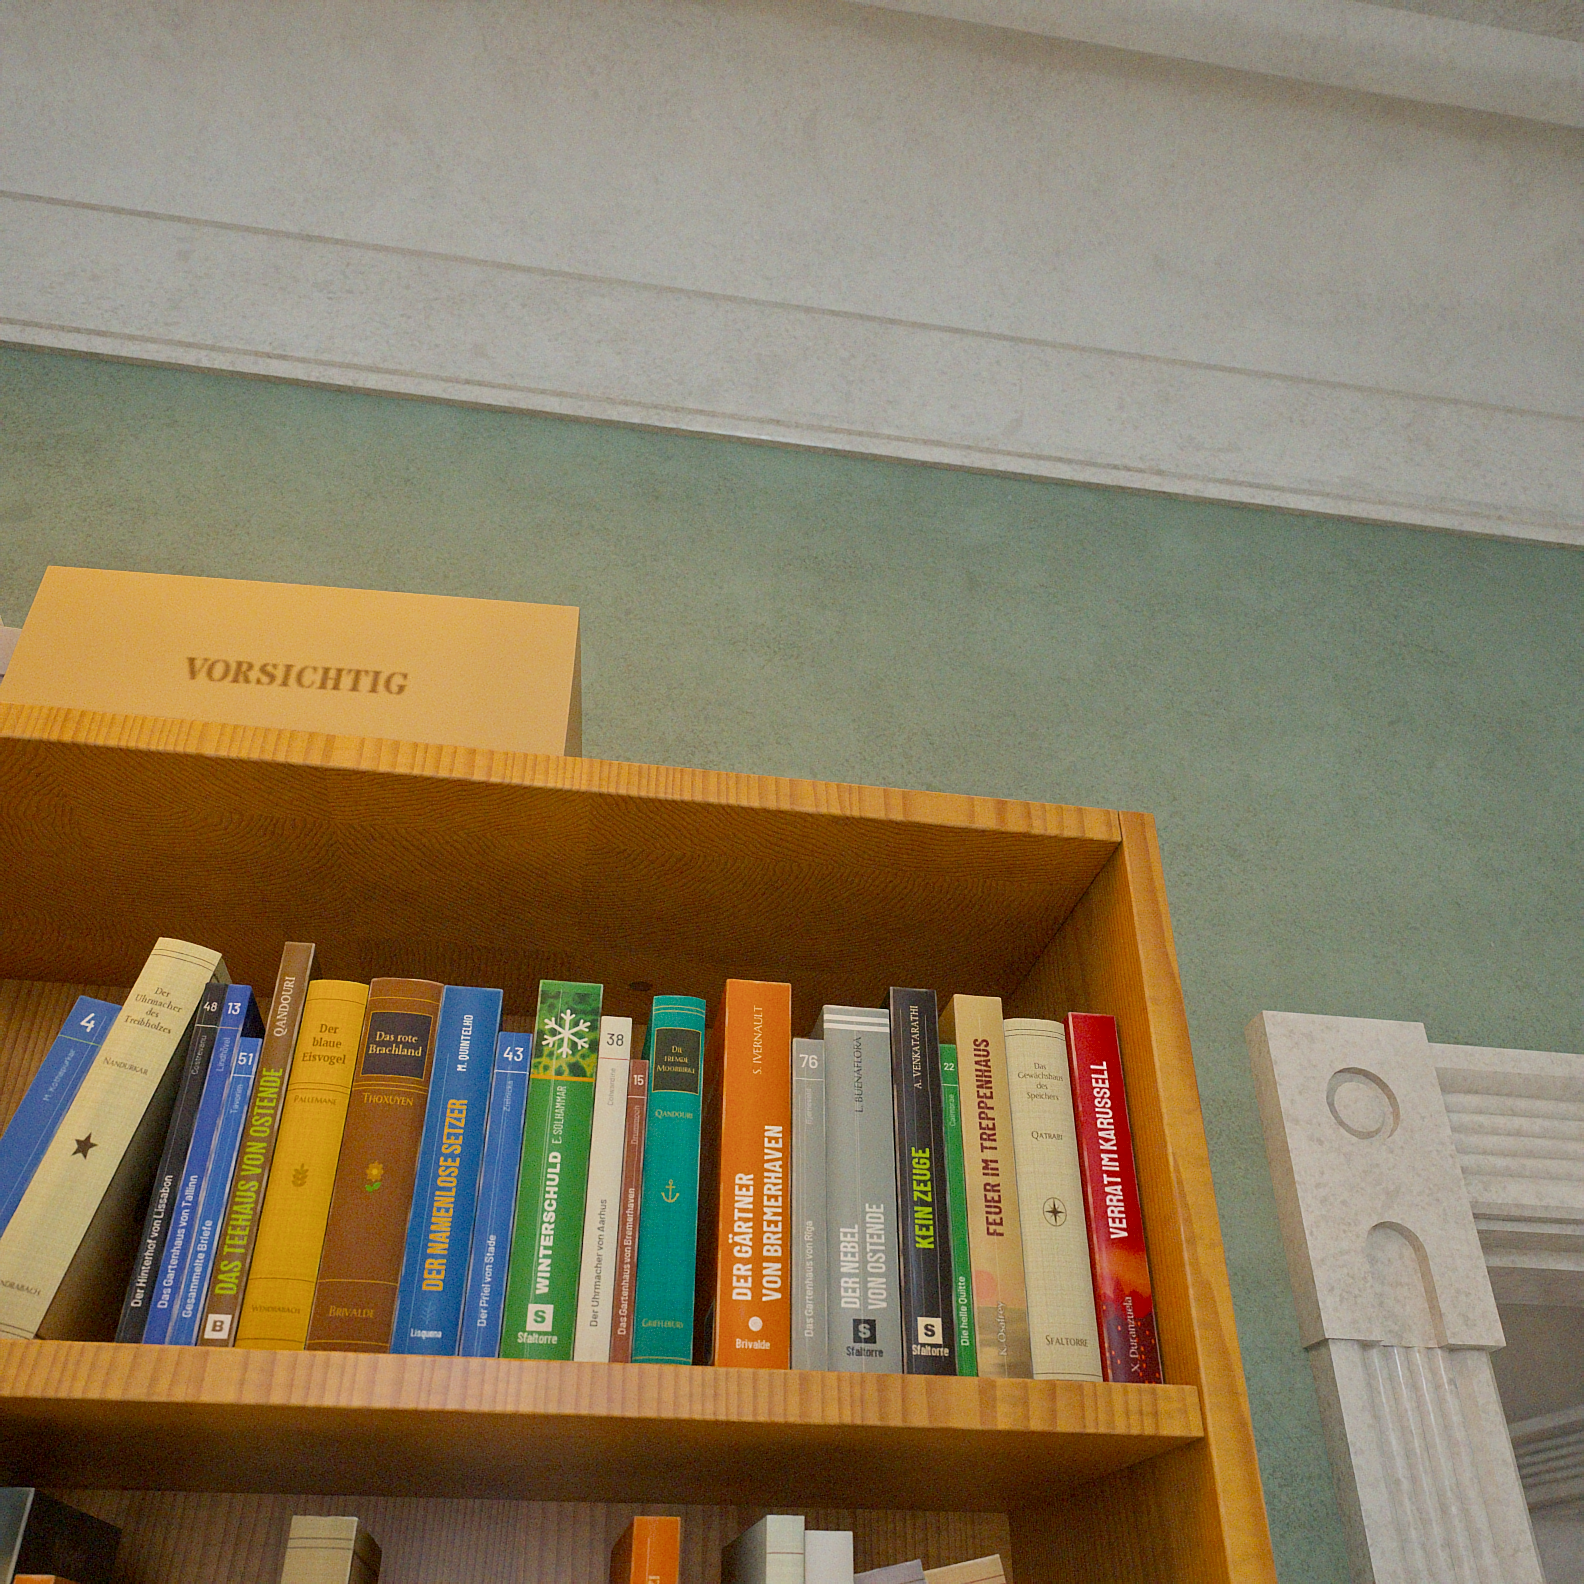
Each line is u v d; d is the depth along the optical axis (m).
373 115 1.483
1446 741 1.342
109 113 1.450
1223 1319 0.661
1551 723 1.378
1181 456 1.499
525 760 0.763
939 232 1.569
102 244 1.401
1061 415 1.503
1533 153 1.576
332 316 1.400
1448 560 1.481
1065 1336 0.684
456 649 0.849
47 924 0.892
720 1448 0.670
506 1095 0.701
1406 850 1.263
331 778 0.750
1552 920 1.248
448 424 1.348
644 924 0.888
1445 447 1.582
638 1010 0.997
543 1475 0.751
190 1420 0.612
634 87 1.497
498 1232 0.665
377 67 1.470
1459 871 1.260
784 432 1.401
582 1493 0.813
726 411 1.402
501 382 1.372
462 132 1.497
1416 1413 0.974
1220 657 1.352
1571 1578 2.510
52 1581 0.567
